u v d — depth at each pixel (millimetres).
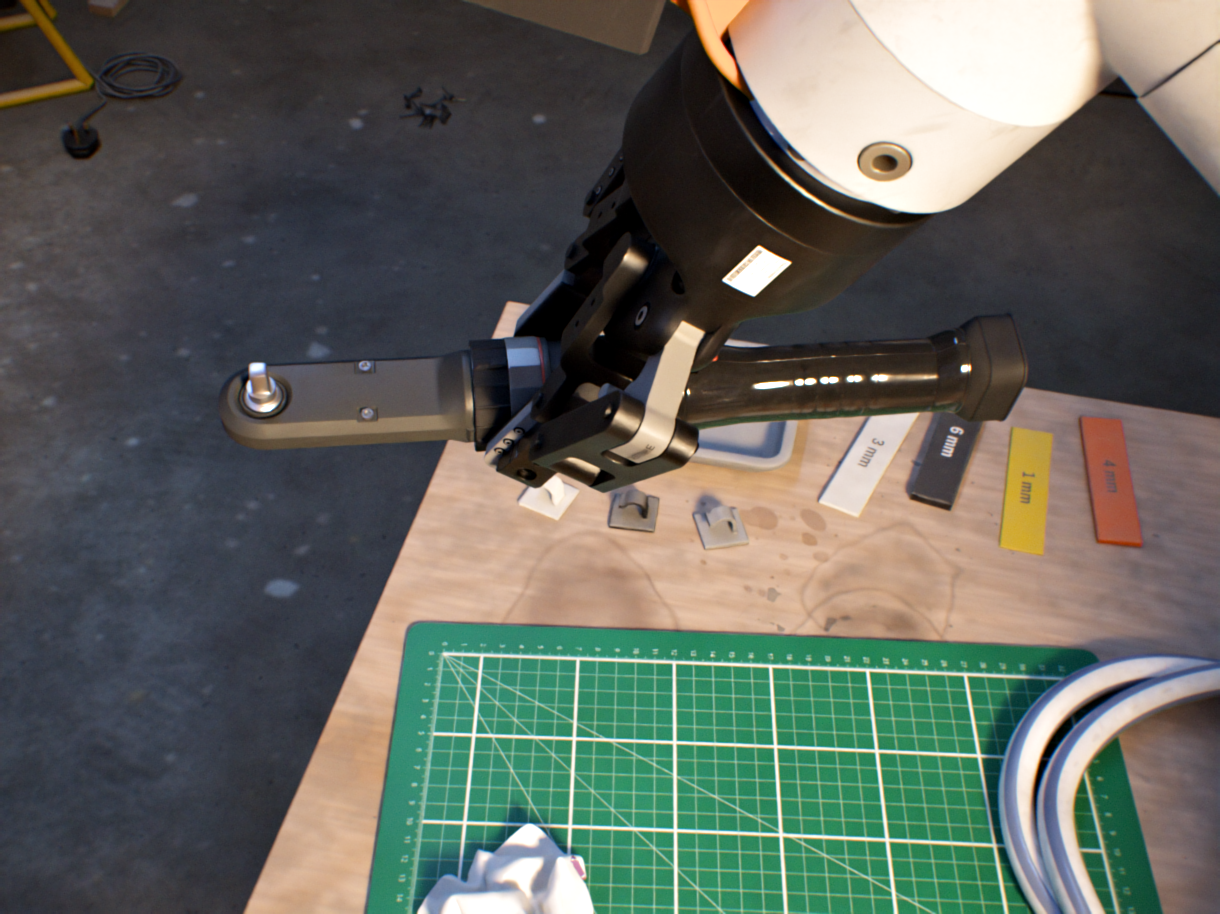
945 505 919
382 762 794
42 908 1622
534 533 901
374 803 778
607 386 427
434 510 911
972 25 326
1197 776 802
